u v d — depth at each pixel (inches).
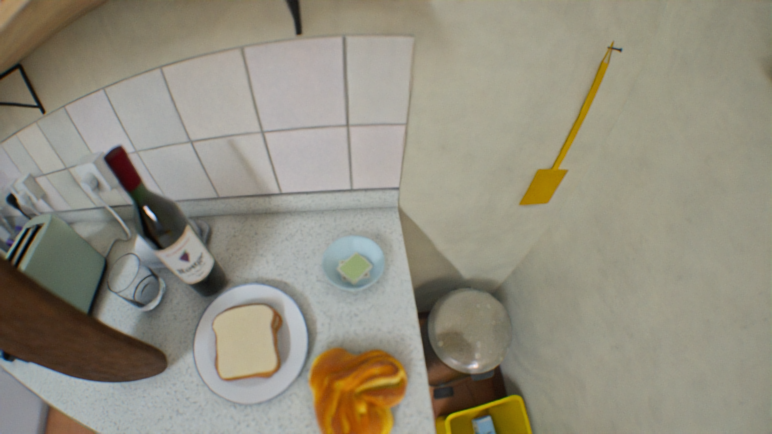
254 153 16.75
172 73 11.47
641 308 14.05
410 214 23.81
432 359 28.69
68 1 3.77
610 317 17.43
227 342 12.47
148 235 10.26
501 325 27.51
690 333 8.88
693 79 8.23
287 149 16.87
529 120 16.75
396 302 16.17
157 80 11.50
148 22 9.11
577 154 19.43
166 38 10.16
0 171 11.03
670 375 9.55
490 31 12.04
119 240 18.23
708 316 7.71
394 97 14.73
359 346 14.16
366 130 16.37
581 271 22.15
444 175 20.46
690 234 10.09
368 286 15.44
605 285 18.62
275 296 15.51
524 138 18.00
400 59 12.96
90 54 8.94
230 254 18.20
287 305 15.14
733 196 6.58
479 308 28.92
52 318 4.73
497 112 16.24
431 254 29.68
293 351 13.24
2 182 12.07
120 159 7.99
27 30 3.18
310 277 17.26
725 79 5.75
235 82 12.81
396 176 19.59
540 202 23.69
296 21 10.66
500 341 26.19
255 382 11.88
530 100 15.49
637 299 14.63
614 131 16.98
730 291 6.34
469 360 25.01
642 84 12.89
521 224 26.94
